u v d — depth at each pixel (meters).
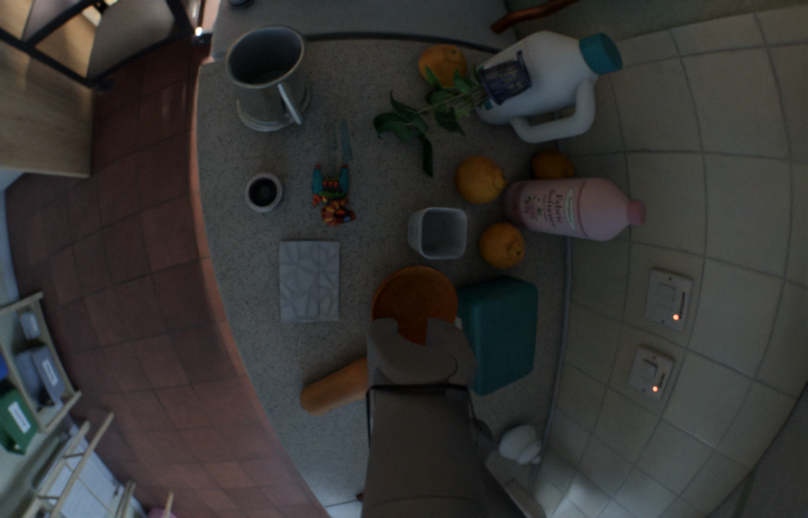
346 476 0.464
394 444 0.132
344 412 0.430
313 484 0.444
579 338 0.532
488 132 0.412
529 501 0.580
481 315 0.385
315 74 0.306
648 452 0.334
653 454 0.320
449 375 0.175
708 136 0.181
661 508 0.254
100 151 0.674
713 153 0.183
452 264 0.438
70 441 0.581
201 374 1.127
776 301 0.118
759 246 0.142
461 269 0.446
